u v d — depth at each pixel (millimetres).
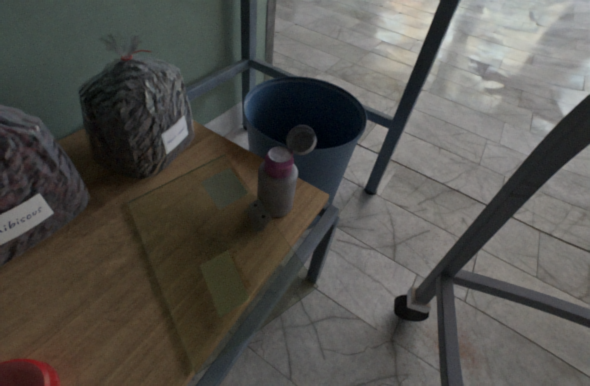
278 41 1589
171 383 340
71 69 560
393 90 1377
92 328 369
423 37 1840
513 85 1540
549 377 653
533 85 1561
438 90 1420
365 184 962
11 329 366
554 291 782
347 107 750
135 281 411
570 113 336
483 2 2482
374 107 1268
